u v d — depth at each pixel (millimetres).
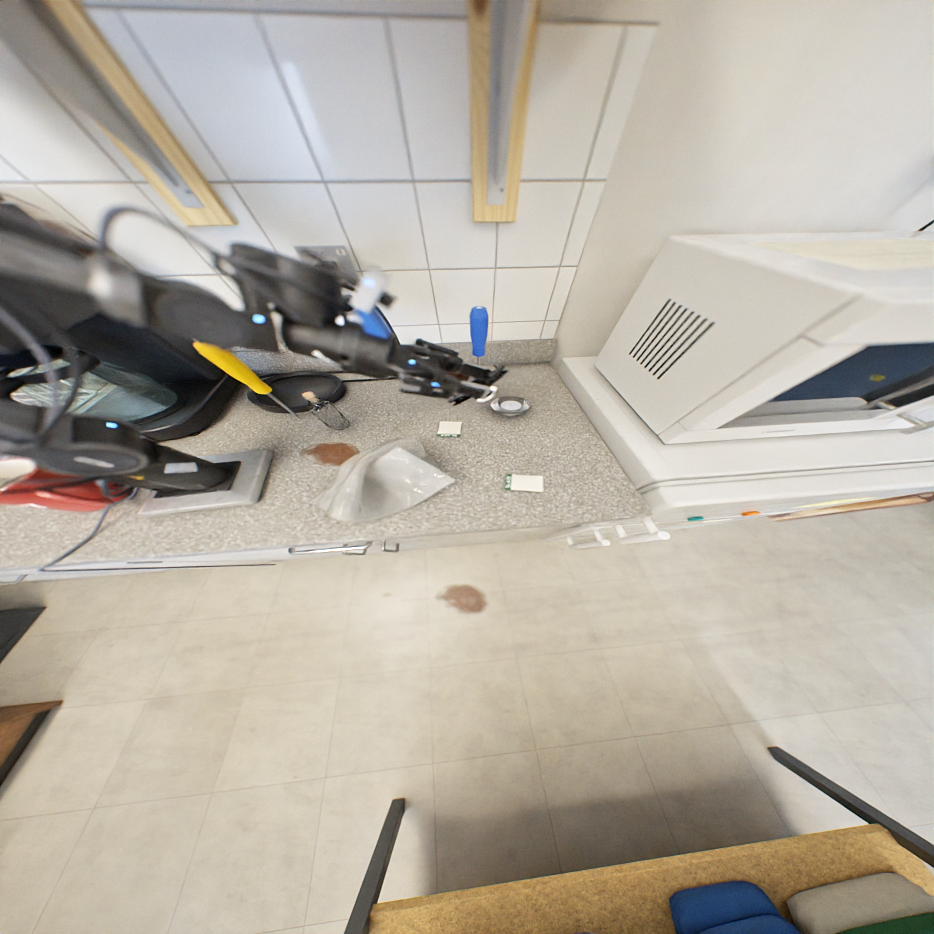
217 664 882
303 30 225
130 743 762
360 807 686
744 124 301
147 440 301
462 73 252
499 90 255
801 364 240
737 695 830
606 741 764
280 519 345
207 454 422
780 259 256
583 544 757
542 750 752
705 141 311
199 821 671
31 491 197
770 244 301
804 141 318
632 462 423
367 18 223
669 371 375
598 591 1031
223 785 710
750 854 513
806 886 490
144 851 642
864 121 307
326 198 328
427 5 222
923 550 1140
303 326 241
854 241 312
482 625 956
